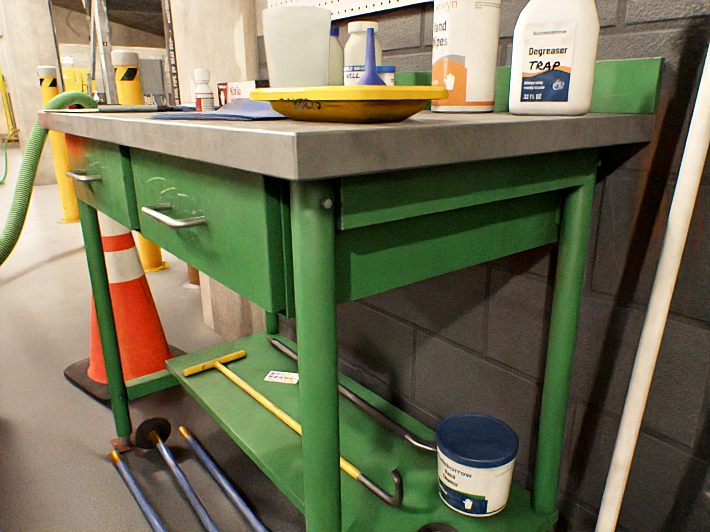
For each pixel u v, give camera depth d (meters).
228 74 1.693
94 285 1.342
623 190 0.819
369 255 0.615
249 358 1.554
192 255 0.708
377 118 0.535
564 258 0.826
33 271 3.030
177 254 0.755
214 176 0.603
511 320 1.038
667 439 0.841
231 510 1.259
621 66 0.769
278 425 1.234
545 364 0.995
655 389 0.841
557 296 0.850
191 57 1.887
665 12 0.728
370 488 1.018
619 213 0.831
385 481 1.051
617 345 0.876
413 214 0.571
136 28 16.986
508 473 0.948
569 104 0.685
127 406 1.468
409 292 1.259
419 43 1.084
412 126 0.477
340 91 0.491
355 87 0.484
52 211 4.665
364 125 0.495
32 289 2.742
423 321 1.240
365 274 0.618
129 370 1.778
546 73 0.687
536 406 1.031
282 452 1.140
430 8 1.044
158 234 0.805
